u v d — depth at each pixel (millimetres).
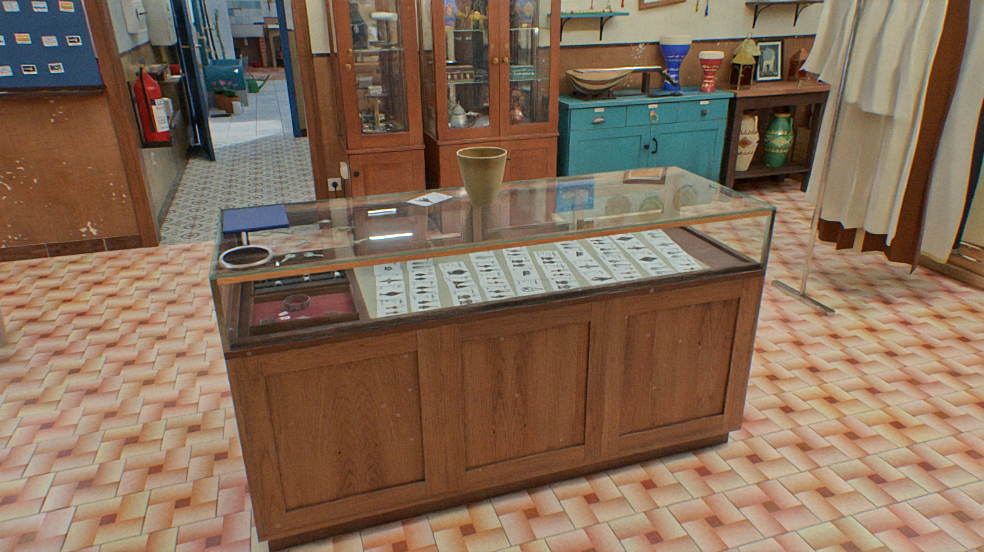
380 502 1898
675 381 2099
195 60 5945
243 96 9331
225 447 2315
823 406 2510
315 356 1668
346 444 1801
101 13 3645
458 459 1930
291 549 1888
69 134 3814
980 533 1936
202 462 2244
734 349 2117
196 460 2254
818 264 3803
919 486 2112
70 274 3770
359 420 1786
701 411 2184
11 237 3916
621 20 4591
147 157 4398
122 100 3822
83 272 3795
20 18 3549
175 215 4764
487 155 2031
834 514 1999
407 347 1741
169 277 3717
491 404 1905
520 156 4271
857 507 2026
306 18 3960
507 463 1995
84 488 2140
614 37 4620
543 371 1921
